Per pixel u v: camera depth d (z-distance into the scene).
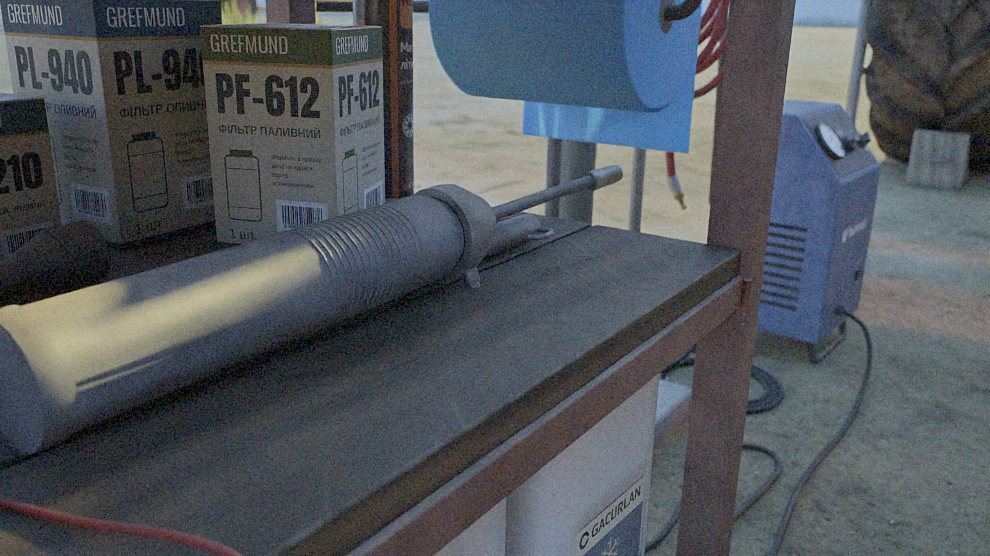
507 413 0.418
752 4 0.641
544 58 0.890
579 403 0.476
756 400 1.543
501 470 0.415
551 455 0.459
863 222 1.748
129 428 0.383
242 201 0.648
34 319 0.336
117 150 0.634
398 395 0.421
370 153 0.687
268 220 0.647
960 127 3.433
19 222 0.600
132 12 0.625
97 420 0.360
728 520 0.783
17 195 0.595
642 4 0.843
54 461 0.355
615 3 0.819
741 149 0.672
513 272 0.617
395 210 0.513
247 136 0.631
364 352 0.471
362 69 0.655
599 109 1.077
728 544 0.799
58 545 0.301
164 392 0.386
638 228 1.413
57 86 0.643
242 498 0.331
